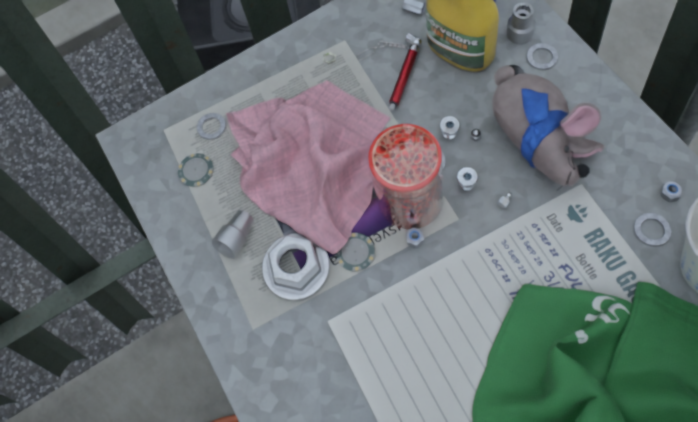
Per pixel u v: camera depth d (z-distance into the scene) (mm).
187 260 900
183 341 1802
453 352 813
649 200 864
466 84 960
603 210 865
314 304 857
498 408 768
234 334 853
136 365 1791
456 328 824
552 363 753
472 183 880
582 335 769
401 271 861
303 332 844
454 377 802
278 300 864
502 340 810
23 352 1599
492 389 789
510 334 811
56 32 2207
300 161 930
